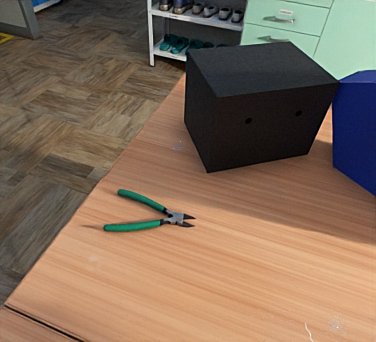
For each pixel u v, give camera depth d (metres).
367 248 0.477
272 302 0.410
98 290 0.408
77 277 0.419
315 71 0.526
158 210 0.504
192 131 0.623
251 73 0.509
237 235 0.481
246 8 1.927
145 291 0.411
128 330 0.376
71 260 0.437
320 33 1.697
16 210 1.416
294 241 0.479
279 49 0.583
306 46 1.769
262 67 0.526
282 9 1.683
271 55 0.562
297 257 0.459
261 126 0.525
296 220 0.508
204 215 0.505
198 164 0.590
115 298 0.402
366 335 0.386
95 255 0.444
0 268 1.216
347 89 0.517
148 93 2.186
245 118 0.499
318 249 0.471
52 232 1.344
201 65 0.520
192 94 0.575
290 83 0.492
